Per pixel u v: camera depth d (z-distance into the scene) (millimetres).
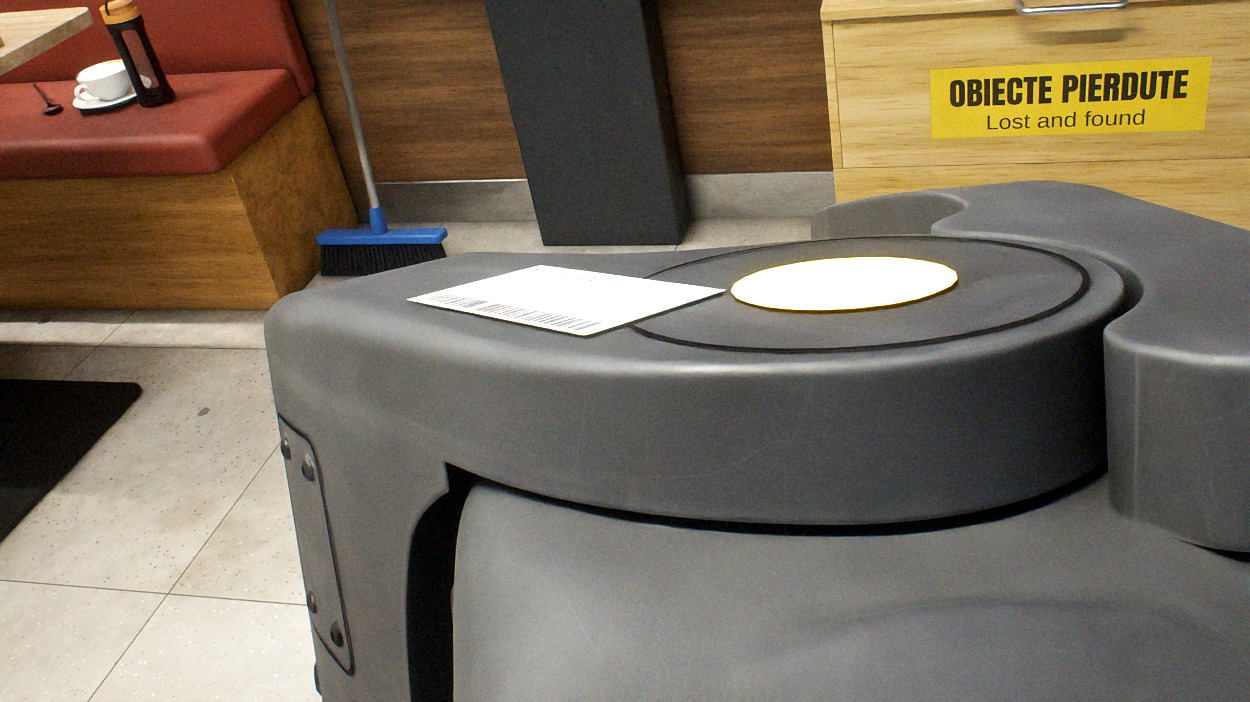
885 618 53
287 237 2321
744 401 67
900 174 1752
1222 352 61
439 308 91
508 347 77
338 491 102
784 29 2140
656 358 70
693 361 69
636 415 71
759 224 2347
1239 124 1596
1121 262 86
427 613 97
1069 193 119
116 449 1973
